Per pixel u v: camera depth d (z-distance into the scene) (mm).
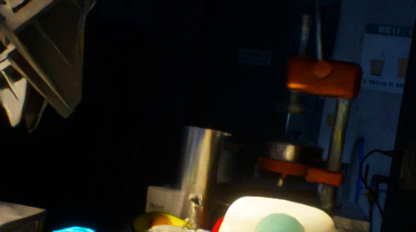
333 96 1303
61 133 4091
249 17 3911
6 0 493
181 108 3935
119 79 3998
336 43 3760
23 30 503
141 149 3976
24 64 561
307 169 1305
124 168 3993
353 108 3723
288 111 1305
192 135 1294
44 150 4109
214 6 3954
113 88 4033
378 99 3696
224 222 365
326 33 3805
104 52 4057
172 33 3970
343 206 1867
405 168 1462
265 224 327
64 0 516
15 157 4149
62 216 4063
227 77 3916
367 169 1897
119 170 3999
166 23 3981
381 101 3692
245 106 3890
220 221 1198
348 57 3742
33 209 1159
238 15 3926
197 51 3934
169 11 3981
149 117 3975
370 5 3731
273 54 3870
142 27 4011
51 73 507
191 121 3961
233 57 3920
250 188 1702
